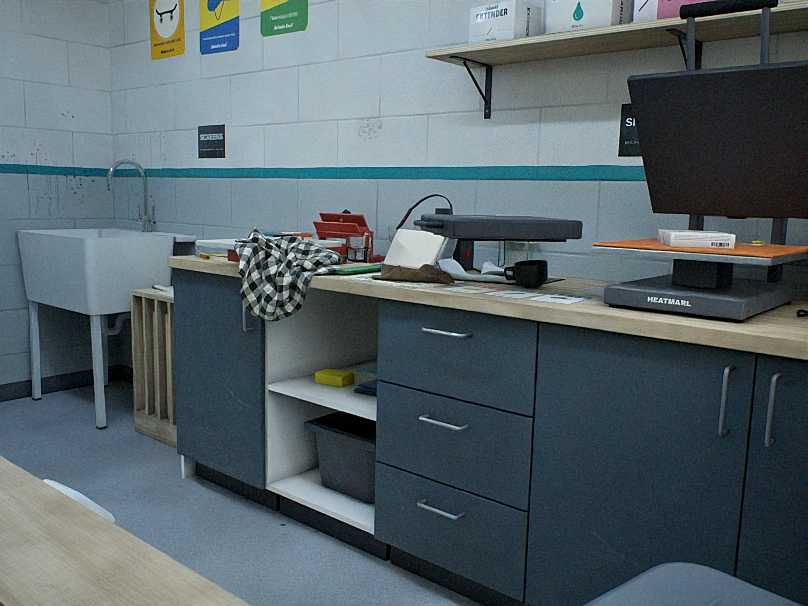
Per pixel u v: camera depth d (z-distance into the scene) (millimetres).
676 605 850
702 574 921
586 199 2223
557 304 1681
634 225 2135
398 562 2149
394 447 2018
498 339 1761
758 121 1596
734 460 1433
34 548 493
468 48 2159
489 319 1772
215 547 2241
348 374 2390
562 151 2259
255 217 3250
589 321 1580
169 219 3691
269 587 2023
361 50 2749
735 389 1418
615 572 1623
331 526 2325
